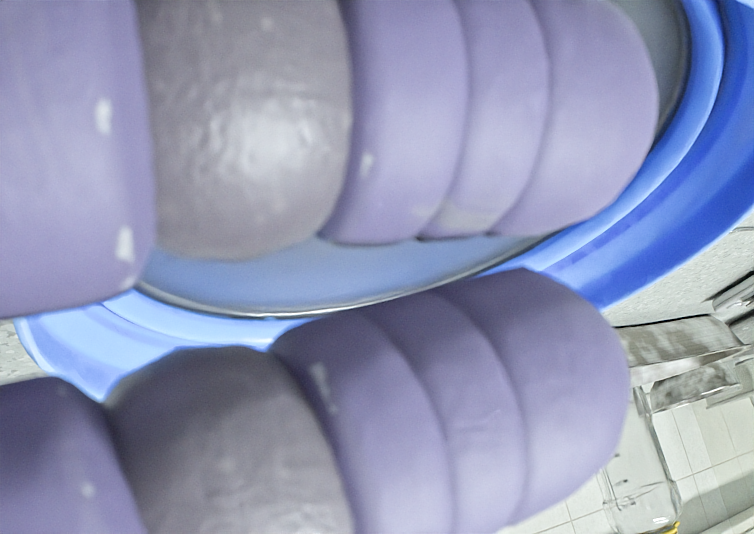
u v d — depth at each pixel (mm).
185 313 173
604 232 187
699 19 96
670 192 160
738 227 247
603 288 196
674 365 459
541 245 199
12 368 184
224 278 164
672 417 936
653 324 397
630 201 169
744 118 121
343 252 166
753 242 275
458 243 183
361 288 200
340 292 198
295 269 169
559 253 196
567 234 191
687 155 148
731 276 331
